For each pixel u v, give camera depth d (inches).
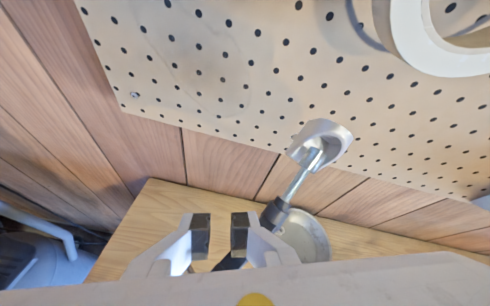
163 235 13.74
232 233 3.34
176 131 11.32
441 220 15.53
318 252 15.41
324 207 16.83
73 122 12.03
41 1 6.75
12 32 7.83
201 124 9.13
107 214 28.81
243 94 7.47
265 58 6.26
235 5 5.24
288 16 5.27
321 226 15.96
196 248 3.28
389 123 7.59
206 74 7.01
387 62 5.84
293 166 12.46
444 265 2.32
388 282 2.01
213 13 5.46
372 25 5.17
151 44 6.42
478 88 6.07
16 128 13.50
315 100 7.24
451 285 2.04
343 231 17.71
